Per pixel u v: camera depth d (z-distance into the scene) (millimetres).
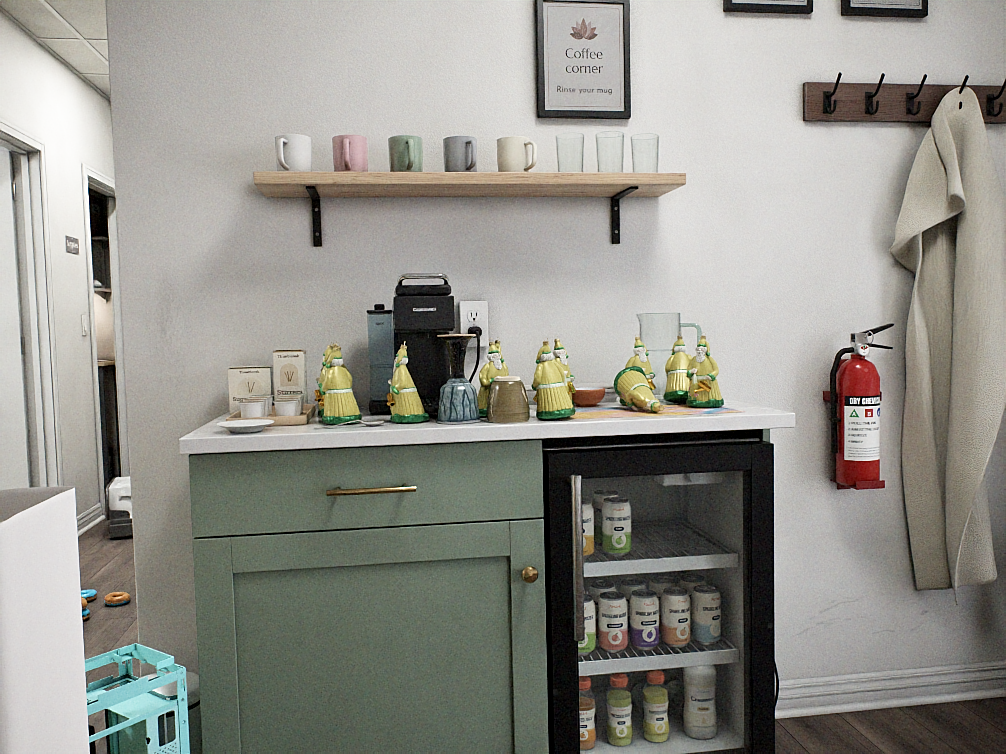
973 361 2180
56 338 4392
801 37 2237
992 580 2297
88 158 5019
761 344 2271
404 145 1962
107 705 1453
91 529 4732
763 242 2255
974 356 2179
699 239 2228
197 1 2010
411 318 1789
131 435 2046
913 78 2291
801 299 2280
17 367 4286
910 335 2271
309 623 1644
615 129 2178
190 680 1952
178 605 2085
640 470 1717
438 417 1710
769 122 2238
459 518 1668
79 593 481
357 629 1659
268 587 1628
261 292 2071
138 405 2044
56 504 457
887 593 2369
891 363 2330
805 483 2313
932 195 2244
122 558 4108
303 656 1646
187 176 2030
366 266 2105
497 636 1701
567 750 1729
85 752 482
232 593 1611
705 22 2196
